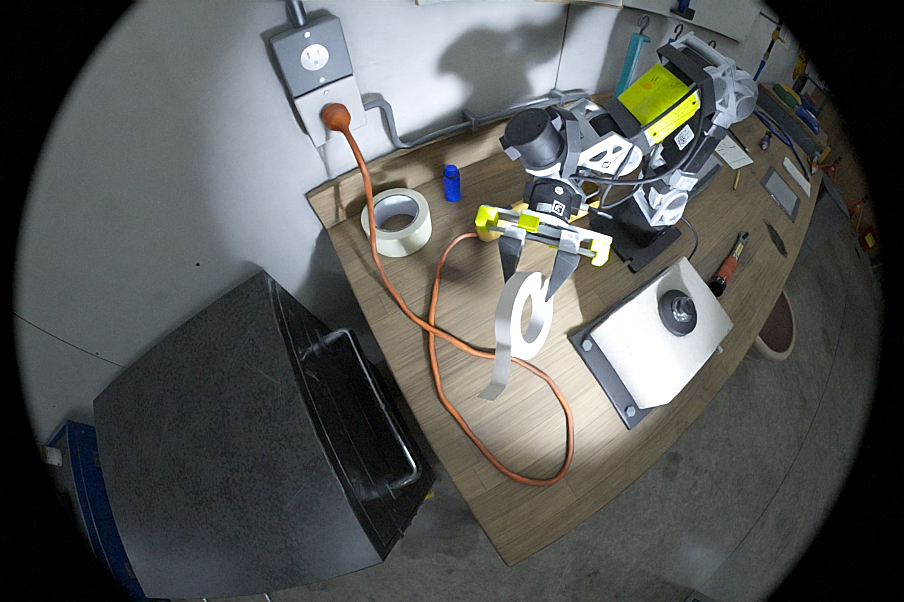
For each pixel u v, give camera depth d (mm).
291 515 316
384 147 482
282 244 534
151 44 137
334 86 305
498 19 344
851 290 1288
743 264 471
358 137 438
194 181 324
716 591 679
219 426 366
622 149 279
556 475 357
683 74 206
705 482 1001
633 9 369
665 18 400
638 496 1036
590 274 477
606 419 383
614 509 1027
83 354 340
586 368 415
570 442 368
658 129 256
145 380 397
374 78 361
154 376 400
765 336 1034
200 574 251
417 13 294
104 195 223
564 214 331
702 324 344
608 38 436
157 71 170
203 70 213
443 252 492
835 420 887
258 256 520
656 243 487
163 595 206
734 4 316
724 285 417
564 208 330
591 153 284
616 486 341
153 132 226
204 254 433
